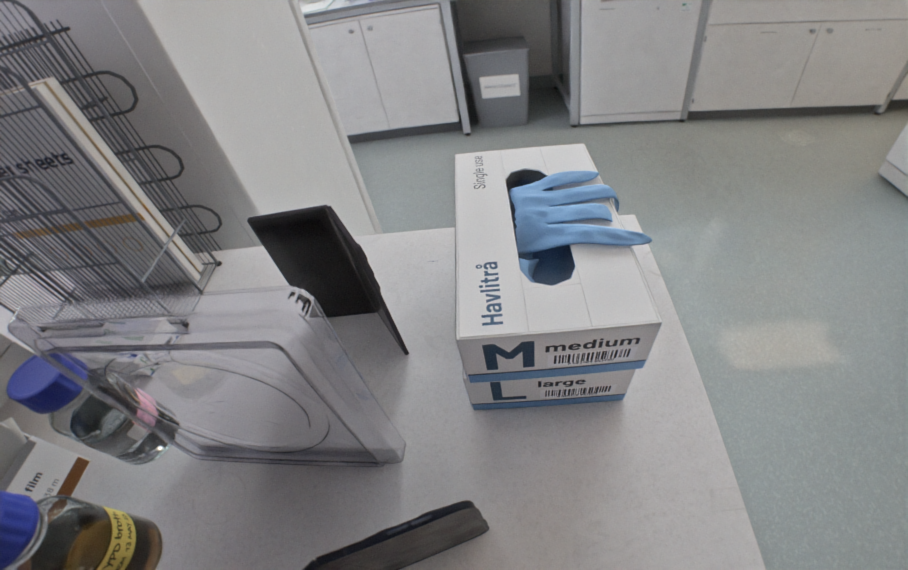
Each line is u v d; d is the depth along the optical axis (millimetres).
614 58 2107
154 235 452
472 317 290
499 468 337
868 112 2275
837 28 1872
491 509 313
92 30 412
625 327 269
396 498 328
